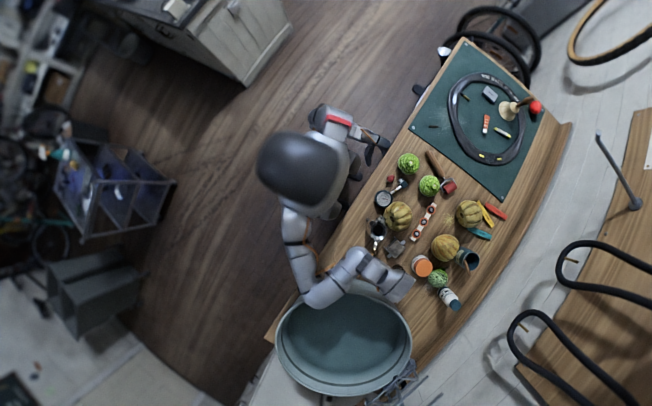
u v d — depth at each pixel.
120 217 1.232
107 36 1.550
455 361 0.649
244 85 1.564
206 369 1.838
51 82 1.294
